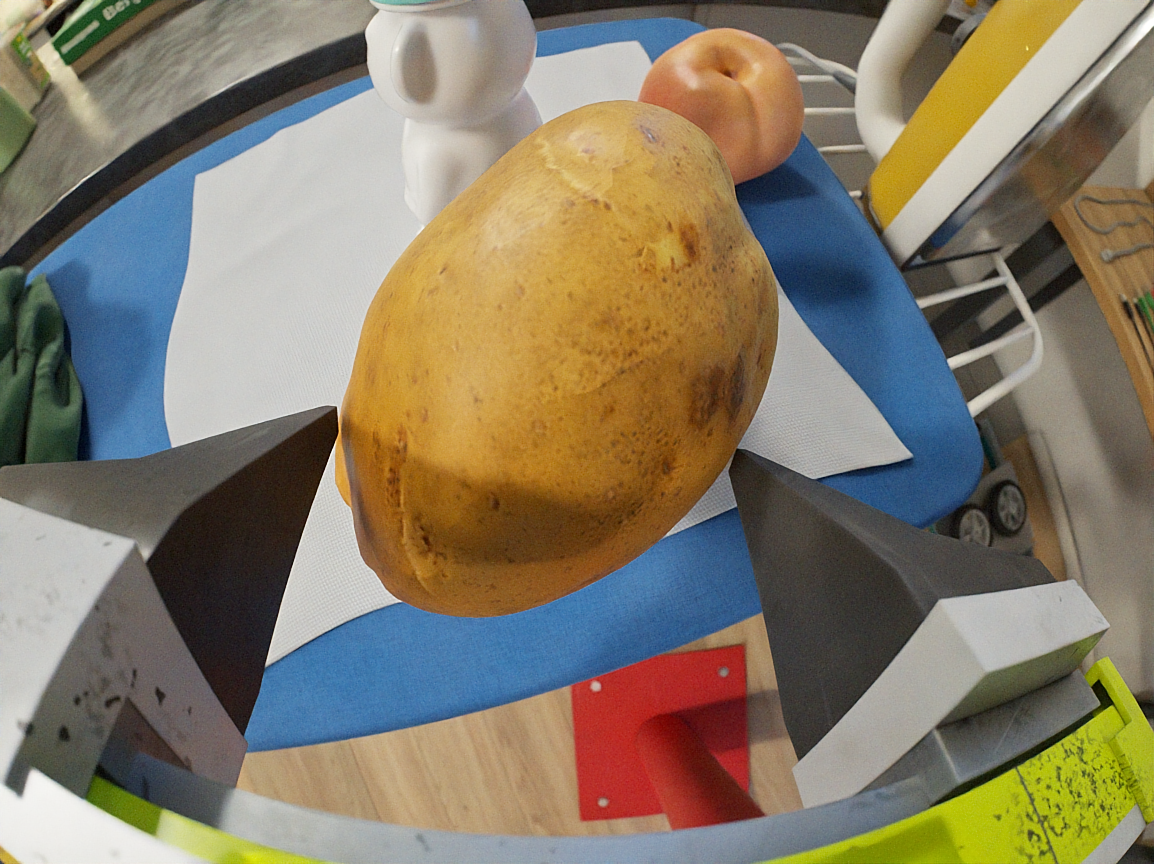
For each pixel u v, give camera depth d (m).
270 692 0.173
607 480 0.075
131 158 0.252
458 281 0.072
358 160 0.245
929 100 0.181
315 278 0.223
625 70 0.266
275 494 0.069
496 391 0.069
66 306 0.226
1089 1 0.064
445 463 0.072
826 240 0.232
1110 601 0.835
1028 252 0.533
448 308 0.072
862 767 0.051
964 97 0.155
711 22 0.494
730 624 0.188
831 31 0.532
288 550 0.074
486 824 0.885
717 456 0.088
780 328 0.217
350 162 0.245
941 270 1.270
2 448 0.152
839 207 0.239
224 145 0.257
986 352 0.240
